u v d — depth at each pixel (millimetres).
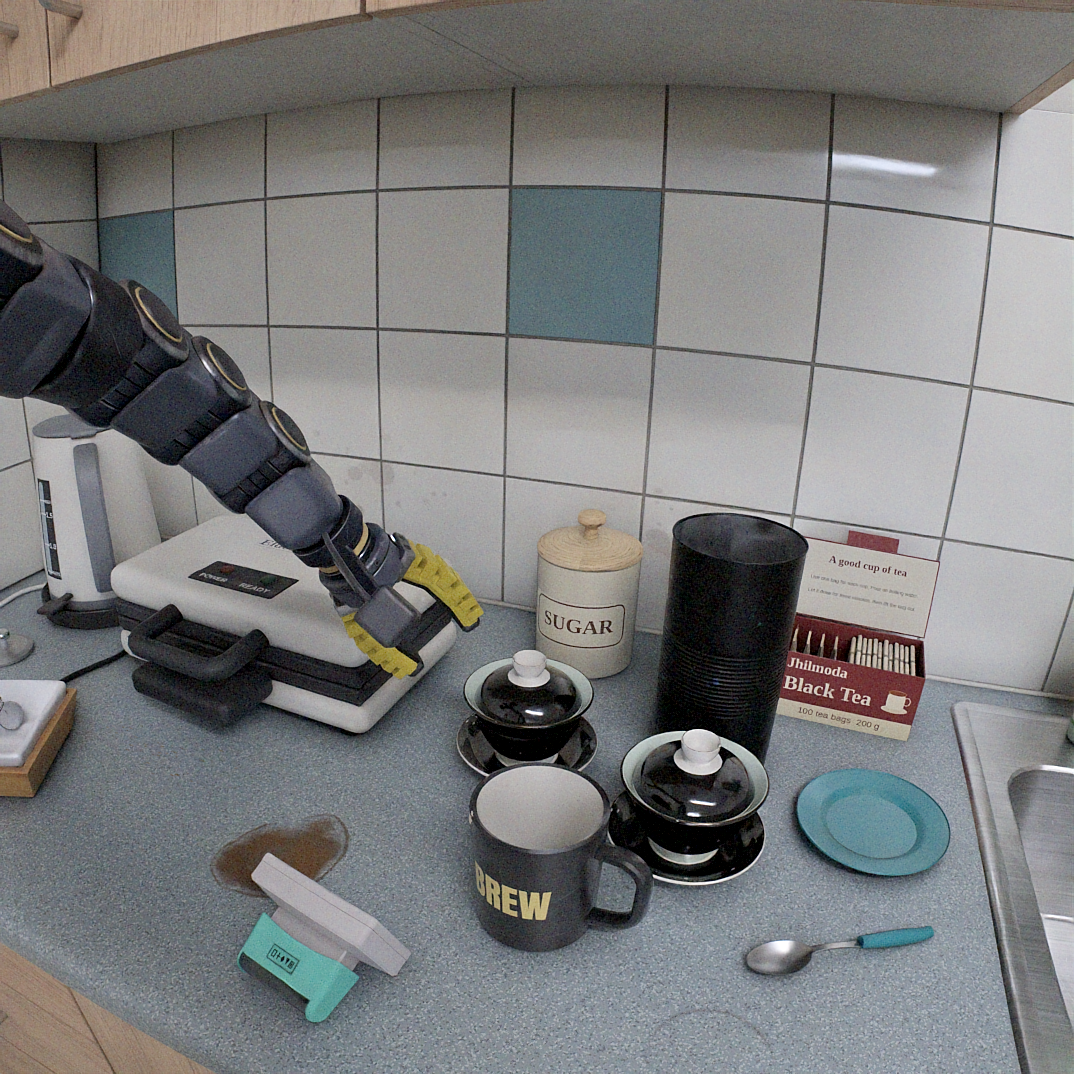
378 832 533
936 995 390
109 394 292
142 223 873
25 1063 602
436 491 863
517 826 483
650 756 508
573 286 732
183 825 519
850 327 659
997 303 604
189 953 412
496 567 871
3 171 738
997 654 711
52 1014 497
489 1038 377
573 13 430
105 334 254
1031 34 353
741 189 647
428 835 533
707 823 453
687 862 501
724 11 402
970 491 670
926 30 378
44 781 542
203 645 660
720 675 547
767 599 523
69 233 855
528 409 793
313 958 385
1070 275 570
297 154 774
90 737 605
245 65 537
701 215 668
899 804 554
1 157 731
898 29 386
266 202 809
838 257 641
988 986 391
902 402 665
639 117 652
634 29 459
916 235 609
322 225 794
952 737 645
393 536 478
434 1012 392
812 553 717
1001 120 547
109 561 721
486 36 491
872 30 397
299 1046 361
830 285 652
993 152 558
